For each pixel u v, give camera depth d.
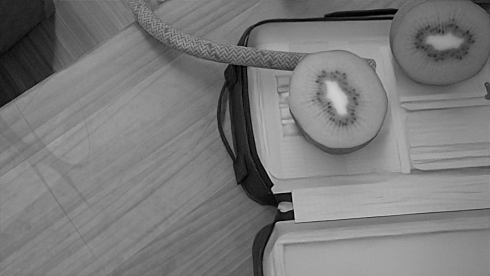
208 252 0.483
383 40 0.535
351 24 0.531
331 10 0.548
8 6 1.356
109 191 0.493
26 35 1.477
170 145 0.506
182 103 0.516
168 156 0.503
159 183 0.496
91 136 0.504
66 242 0.480
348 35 0.534
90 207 0.488
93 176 0.495
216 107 0.517
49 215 0.485
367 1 0.553
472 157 0.504
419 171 0.506
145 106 0.514
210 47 0.498
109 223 0.486
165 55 0.528
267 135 0.506
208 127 0.512
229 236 0.488
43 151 0.499
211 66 0.527
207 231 0.488
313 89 0.481
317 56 0.489
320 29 0.531
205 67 0.527
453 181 0.493
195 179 0.499
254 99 0.514
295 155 0.501
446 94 0.519
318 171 0.499
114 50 0.526
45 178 0.493
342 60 0.487
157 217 0.489
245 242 0.487
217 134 0.510
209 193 0.496
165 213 0.490
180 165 0.501
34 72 1.452
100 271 0.475
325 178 0.500
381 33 0.536
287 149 0.502
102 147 0.502
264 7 0.545
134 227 0.486
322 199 0.484
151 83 0.520
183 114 0.514
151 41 0.531
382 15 0.549
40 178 0.493
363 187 0.488
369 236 0.484
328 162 0.502
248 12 0.543
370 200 0.486
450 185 0.492
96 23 1.496
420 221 0.494
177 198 0.494
